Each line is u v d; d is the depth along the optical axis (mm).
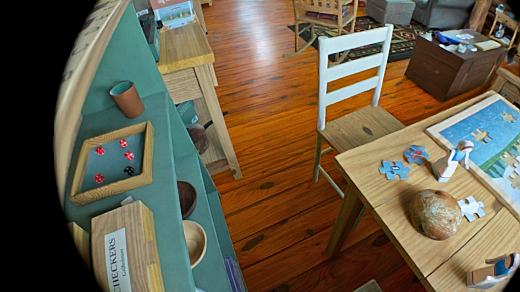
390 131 990
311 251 1050
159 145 523
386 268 995
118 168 462
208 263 626
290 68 2263
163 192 435
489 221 410
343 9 2094
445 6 2970
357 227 1136
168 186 445
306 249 1056
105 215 339
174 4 874
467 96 2024
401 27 3270
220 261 632
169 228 384
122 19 497
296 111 1782
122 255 297
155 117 595
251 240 1079
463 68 1666
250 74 2167
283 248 1057
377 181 478
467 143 393
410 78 2136
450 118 609
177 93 810
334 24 2006
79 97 87
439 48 1743
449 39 1800
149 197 425
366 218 1171
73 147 508
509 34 2917
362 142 939
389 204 440
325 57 766
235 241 1073
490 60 1825
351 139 950
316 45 2655
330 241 906
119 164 470
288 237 1095
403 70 2305
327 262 1016
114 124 574
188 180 826
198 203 761
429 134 571
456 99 1972
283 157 1449
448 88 1797
